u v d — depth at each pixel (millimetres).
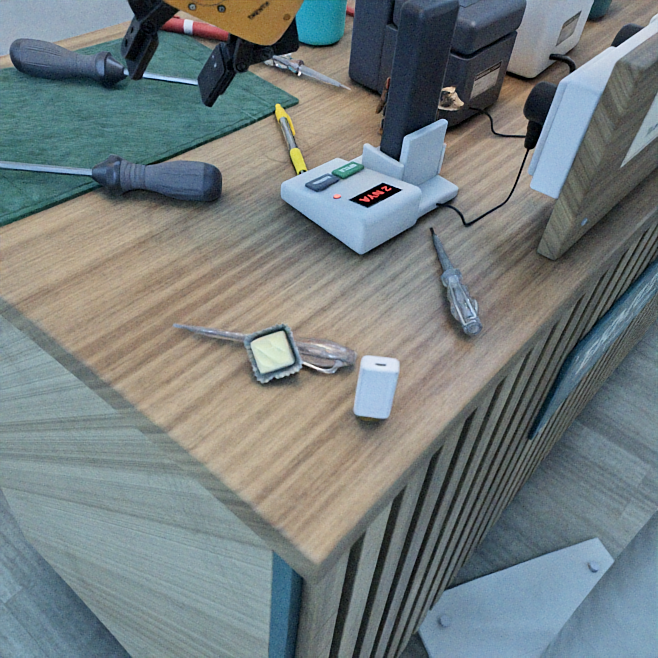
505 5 705
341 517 415
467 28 676
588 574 1376
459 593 1325
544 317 554
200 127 713
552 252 601
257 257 581
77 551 988
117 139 684
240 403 470
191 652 817
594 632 1014
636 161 630
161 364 489
